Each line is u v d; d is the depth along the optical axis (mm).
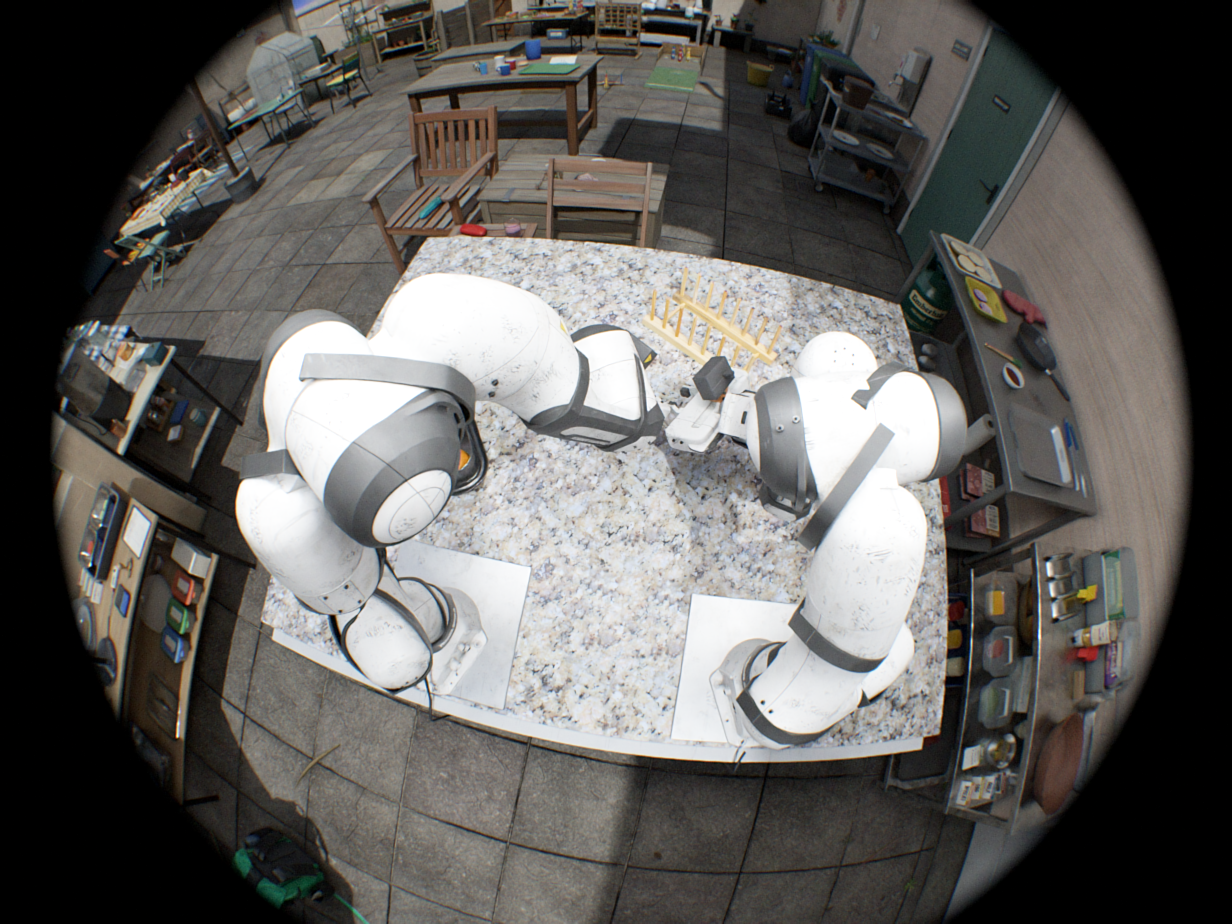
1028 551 928
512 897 1087
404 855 1128
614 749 719
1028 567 1299
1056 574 846
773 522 921
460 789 1306
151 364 1252
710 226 2679
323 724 1356
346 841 1110
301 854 984
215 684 1334
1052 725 649
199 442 1674
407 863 1110
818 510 335
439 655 690
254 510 251
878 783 1261
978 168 1686
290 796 1161
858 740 708
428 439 263
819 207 2908
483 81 2451
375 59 5707
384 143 3473
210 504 1748
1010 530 1476
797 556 889
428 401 270
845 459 333
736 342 1129
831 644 359
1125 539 781
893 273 2611
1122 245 752
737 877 1148
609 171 1578
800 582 864
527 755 1399
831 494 330
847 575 318
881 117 2277
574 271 1232
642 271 1237
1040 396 1136
